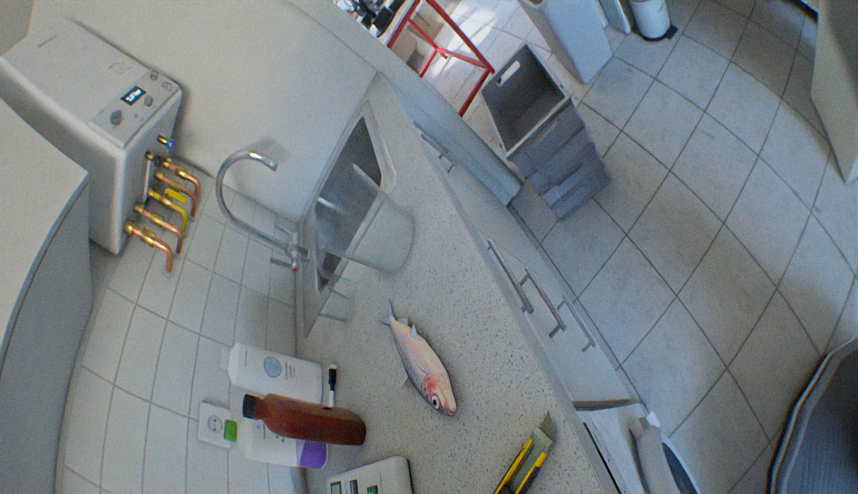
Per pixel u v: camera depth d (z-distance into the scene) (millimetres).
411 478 380
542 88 1290
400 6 1595
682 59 1015
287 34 843
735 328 666
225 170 695
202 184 900
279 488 528
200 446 445
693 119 942
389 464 371
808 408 271
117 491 224
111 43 500
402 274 536
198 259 725
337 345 642
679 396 760
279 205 1150
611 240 1130
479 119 2004
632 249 1051
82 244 282
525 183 1559
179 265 656
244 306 776
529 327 360
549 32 1287
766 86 662
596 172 1160
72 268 247
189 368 529
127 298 462
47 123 211
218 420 515
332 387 593
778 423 435
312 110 1017
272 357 585
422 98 1141
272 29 812
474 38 2395
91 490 169
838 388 193
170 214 711
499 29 2165
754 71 711
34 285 119
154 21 578
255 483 493
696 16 968
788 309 509
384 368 497
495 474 297
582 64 1340
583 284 1174
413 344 416
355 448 491
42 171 156
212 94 821
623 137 1195
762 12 651
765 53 658
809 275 454
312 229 1012
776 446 379
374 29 1877
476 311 392
